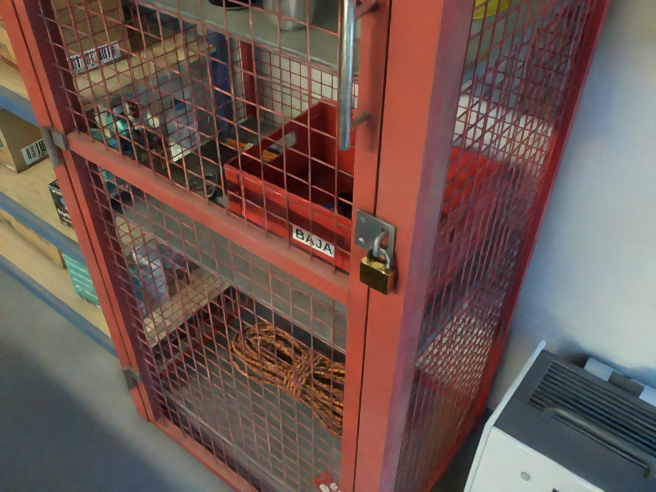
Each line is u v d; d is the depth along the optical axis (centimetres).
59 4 128.3
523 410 111.5
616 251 117.5
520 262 127.5
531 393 114.2
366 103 61.4
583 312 130.0
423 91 56.2
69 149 110.0
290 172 127.4
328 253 104.9
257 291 109.5
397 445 101.9
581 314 130.6
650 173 105.5
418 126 58.7
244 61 147.1
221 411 163.8
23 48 99.9
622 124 104.0
